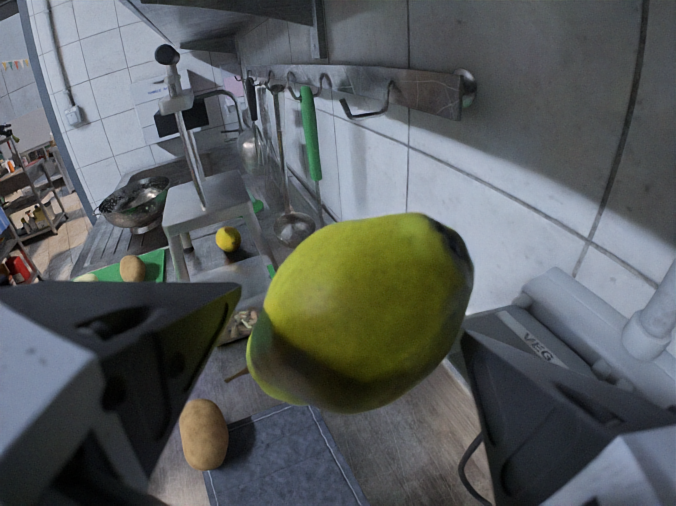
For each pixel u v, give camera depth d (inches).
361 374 2.55
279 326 2.81
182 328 2.19
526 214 7.69
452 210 10.78
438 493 10.50
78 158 47.54
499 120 7.57
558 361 4.70
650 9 2.98
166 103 14.99
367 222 3.15
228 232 25.95
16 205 97.93
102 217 36.89
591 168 5.49
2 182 87.36
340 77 12.05
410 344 2.56
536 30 5.46
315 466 12.05
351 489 11.03
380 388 2.64
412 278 2.60
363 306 2.54
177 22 21.68
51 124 41.95
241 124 48.27
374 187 16.14
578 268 6.45
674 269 3.60
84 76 41.22
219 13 22.26
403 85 8.47
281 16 14.55
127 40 41.81
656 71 3.42
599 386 2.11
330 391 2.66
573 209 6.23
